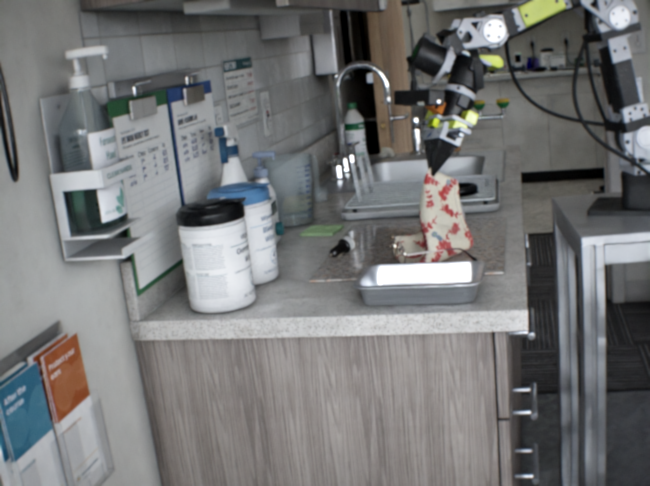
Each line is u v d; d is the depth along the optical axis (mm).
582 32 6936
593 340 1484
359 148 2832
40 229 1116
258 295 1427
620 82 1484
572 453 1880
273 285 1476
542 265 4549
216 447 1392
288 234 1854
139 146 1373
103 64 1308
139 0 1219
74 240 1190
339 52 2705
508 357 1316
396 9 3478
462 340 1249
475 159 2649
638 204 1547
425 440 1305
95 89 1280
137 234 1352
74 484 1103
